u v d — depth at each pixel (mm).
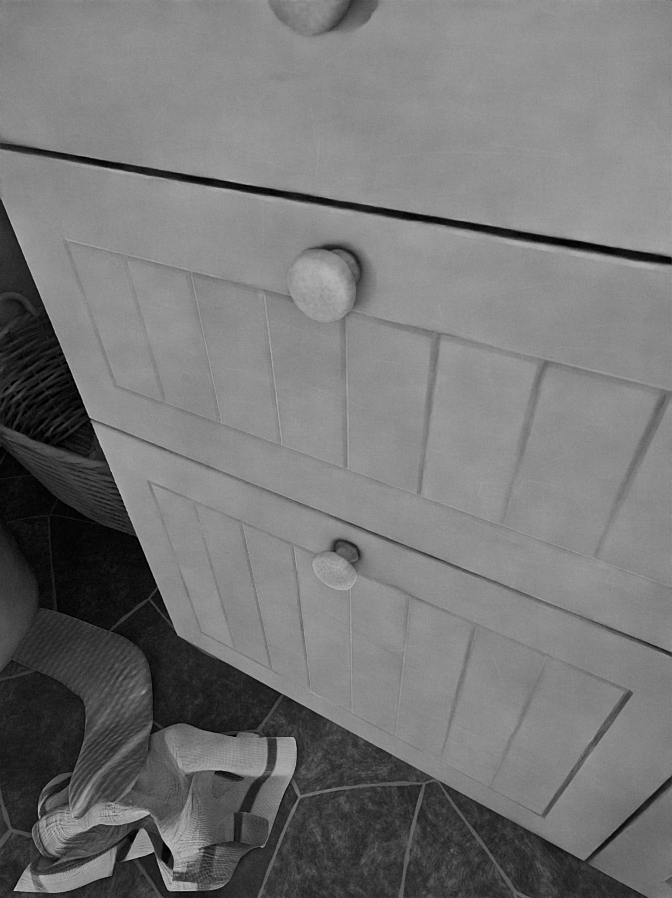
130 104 277
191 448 440
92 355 429
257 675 675
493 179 217
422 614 423
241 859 650
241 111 251
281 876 638
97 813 636
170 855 640
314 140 242
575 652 363
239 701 782
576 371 249
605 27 175
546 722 430
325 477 380
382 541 392
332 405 335
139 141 287
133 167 308
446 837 660
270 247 288
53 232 364
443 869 638
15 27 282
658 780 404
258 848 658
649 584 300
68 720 770
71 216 346
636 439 253
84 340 421
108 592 916
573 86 188
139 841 642
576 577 323
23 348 1090
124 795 645
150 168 306
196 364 374
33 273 401
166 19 242
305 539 439
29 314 1088
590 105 189
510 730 463
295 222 271
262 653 625
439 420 302
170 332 367
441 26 196
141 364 404
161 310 358
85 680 801
